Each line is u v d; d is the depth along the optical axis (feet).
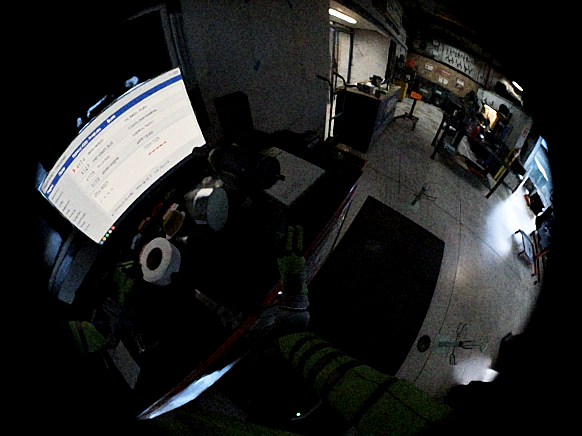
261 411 1.549
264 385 2.306
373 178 6.961
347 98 6.403
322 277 4.637
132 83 5.494
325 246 2.803
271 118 4.685
